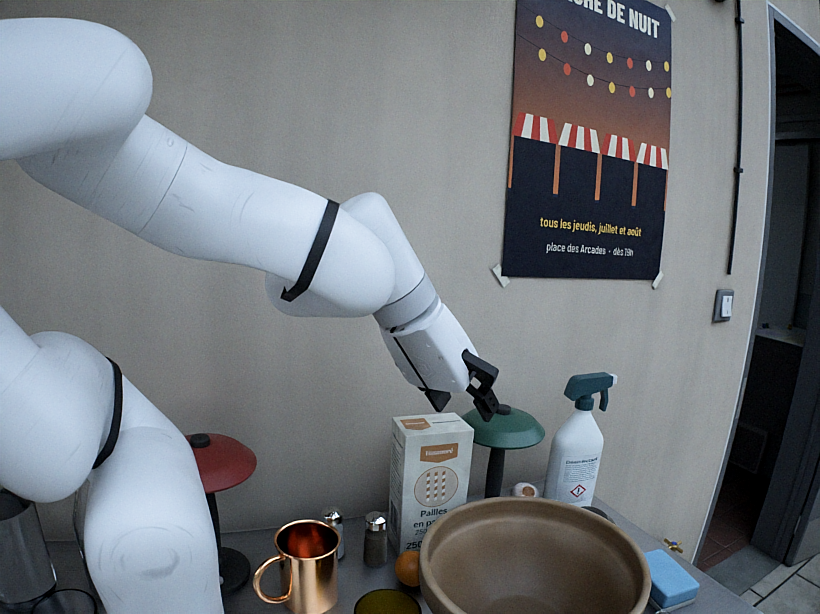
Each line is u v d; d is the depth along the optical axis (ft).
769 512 6.152
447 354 1.739
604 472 3.401
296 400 2.366
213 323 2.142
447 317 1.754
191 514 0.948
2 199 1.654
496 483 2.532
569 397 2.597
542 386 2.985
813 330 5.720
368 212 1.534
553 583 1.984
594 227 2.934
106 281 1.912
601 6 2.702
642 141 2.996
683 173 3.225
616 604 1.658
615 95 2.847
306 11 2.051
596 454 2.643
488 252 2.662
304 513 2.484
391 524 2.386
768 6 3.480
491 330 2.756
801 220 7.779
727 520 7.126
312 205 1.201
